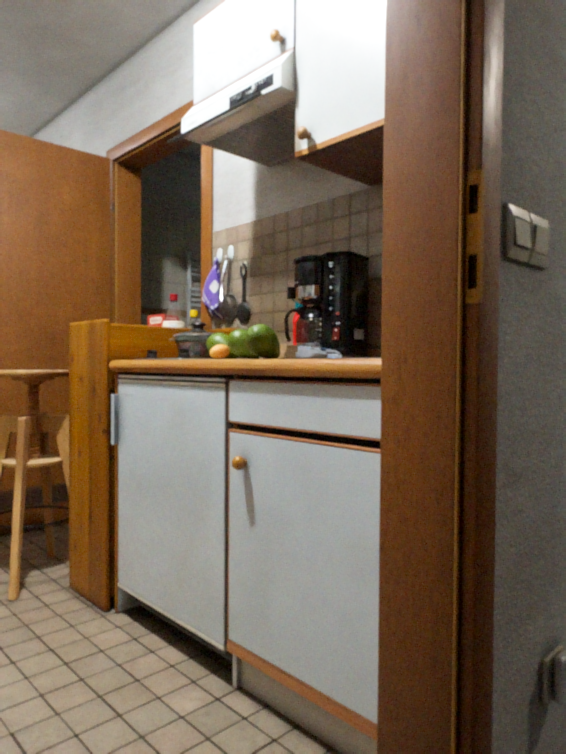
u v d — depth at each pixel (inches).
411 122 32.50
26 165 109.84
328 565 47.01
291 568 50.26
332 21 58.24
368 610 43.99
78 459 80.50
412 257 32.55
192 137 75.30
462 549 30.93
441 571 31.41
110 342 74.75
